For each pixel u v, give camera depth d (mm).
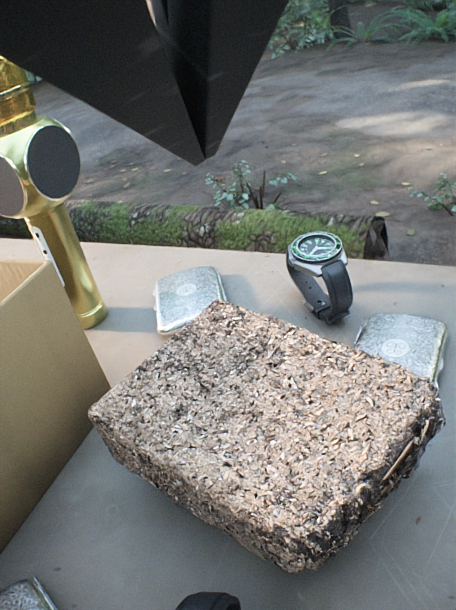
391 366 264
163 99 52
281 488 218
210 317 324
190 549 277
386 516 267
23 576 279
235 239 2189
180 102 54
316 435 239
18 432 310
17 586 258
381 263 474
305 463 226
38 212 410
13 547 298
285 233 2048
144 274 558
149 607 251
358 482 216
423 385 251
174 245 2403
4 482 299
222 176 3456
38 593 255
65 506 320
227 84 55
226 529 241
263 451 236
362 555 251
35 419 323
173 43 57
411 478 283
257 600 243
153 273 556
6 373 300
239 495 220
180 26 52
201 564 268
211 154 68
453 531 248
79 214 2867
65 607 258
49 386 334
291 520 204
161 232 2443
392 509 269
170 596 254
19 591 254
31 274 345
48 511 319
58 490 333
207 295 462
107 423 269
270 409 255
